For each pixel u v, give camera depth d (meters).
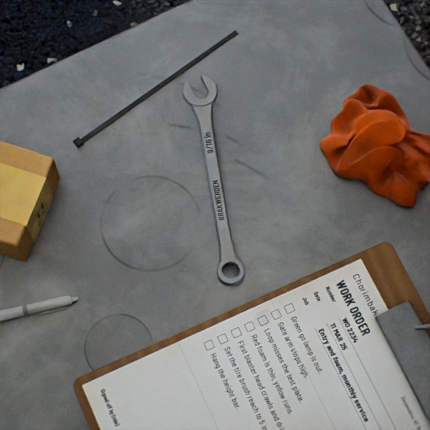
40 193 0.925
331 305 0.939
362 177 0.976
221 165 0.988
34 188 0.924
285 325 0.932
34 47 2.038
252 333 0.929
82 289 0.945
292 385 0.914
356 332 0.931
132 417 0.903
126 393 0.910
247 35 1.036
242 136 0.999
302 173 0.987
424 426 0.903
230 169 0.987
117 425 0.900
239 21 1.042
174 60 1.026
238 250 0.960
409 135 0.979
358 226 0.969
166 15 1.043
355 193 0.980
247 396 0.910
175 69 1.022
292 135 1.000
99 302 0.941
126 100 1.010
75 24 2.056
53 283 0.947
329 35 1.038
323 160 0.991
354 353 0.925
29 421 0.904
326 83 1.019
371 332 0.931
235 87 1.017
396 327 0.928
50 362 0.922
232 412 0.905
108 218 0.969
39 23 2.056
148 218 0.969
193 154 0.992
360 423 0.904
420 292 0.948
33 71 2.020
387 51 1.032
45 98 1.010
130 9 2.070
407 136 0.978
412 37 2.057
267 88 1.017
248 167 0.988
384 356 0.924
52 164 0.936
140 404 0.907
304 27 1.040
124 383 0.913
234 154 0.992
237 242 0.962
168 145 0.995
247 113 1.007
